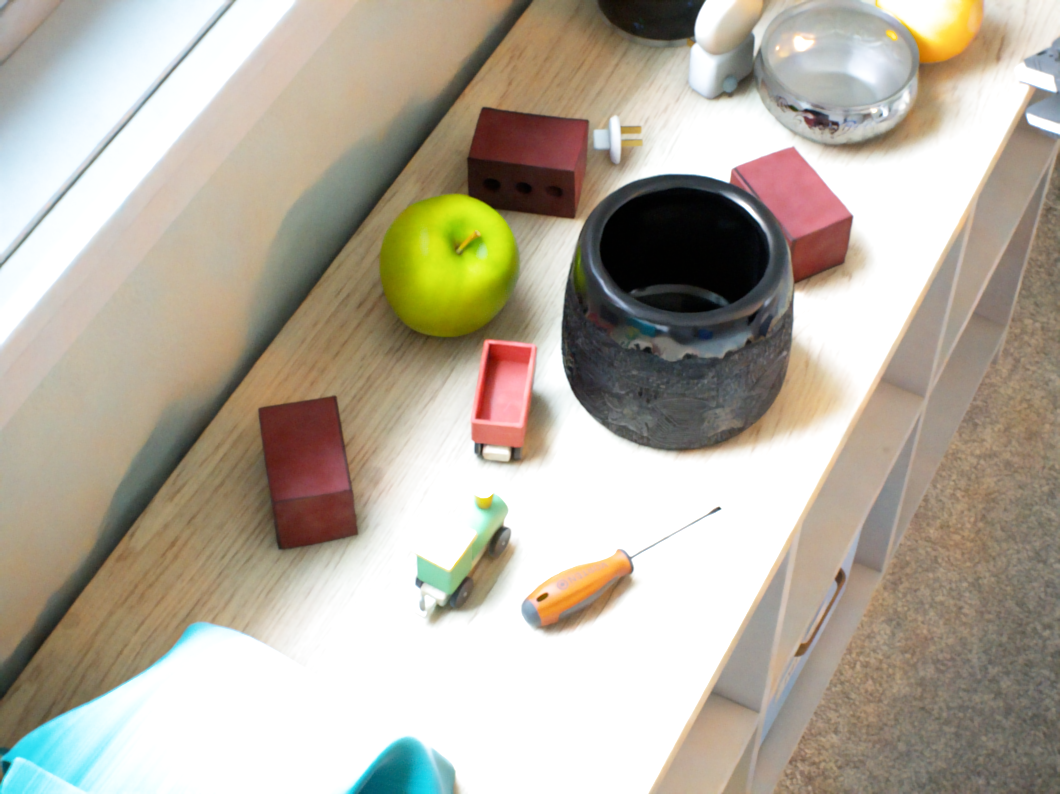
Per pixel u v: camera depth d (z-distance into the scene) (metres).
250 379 1.482
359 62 1.498
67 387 1.296
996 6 1.711
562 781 1.305
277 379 1.482
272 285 1.509
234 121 1.332
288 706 1.182
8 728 1.321
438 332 1.473
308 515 1.378
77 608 1.372
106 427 1.362
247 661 1.211
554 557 1.400
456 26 1.631
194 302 1.408
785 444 1.455
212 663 1.201
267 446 1.386
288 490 1.366
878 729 2.031
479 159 1.536
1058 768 2.008
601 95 1.646
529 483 1.434
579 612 1.376
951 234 1.569
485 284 1.443
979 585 2.127
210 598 1.378
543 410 1.469
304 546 1.402
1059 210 2.421
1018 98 1.651
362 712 1.196
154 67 1.257
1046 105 1.132
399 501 1.424
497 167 1.540
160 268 1.347
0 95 1.243
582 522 1.416
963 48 1.640
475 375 1.486
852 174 1.601
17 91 1.245
